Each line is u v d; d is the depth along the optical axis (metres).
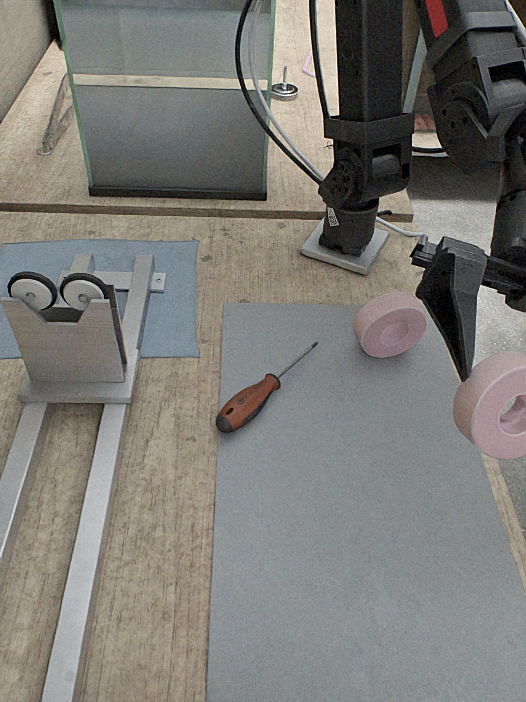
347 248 0.706
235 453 0.520
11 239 0.723
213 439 0.532
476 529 0.479
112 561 0.451
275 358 0.601
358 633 0.420
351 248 0.705
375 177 0.616
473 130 0.454
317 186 0.836
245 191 0.794
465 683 0.400
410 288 0.689
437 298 0.436
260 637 0.415
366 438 0.537
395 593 0.441
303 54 1.177
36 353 0.505
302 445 0.529
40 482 0.495
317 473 0.509
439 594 0.441
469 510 0.491
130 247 0.720
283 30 1.267
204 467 0.512
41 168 0.840
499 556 0.464
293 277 0.695
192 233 0.747
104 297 0.473
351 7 0.551
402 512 0.487
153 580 0.442
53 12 1.194
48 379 0.530
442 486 0.505
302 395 0.569
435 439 0.539
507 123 0.430
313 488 0.499
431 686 0.398
